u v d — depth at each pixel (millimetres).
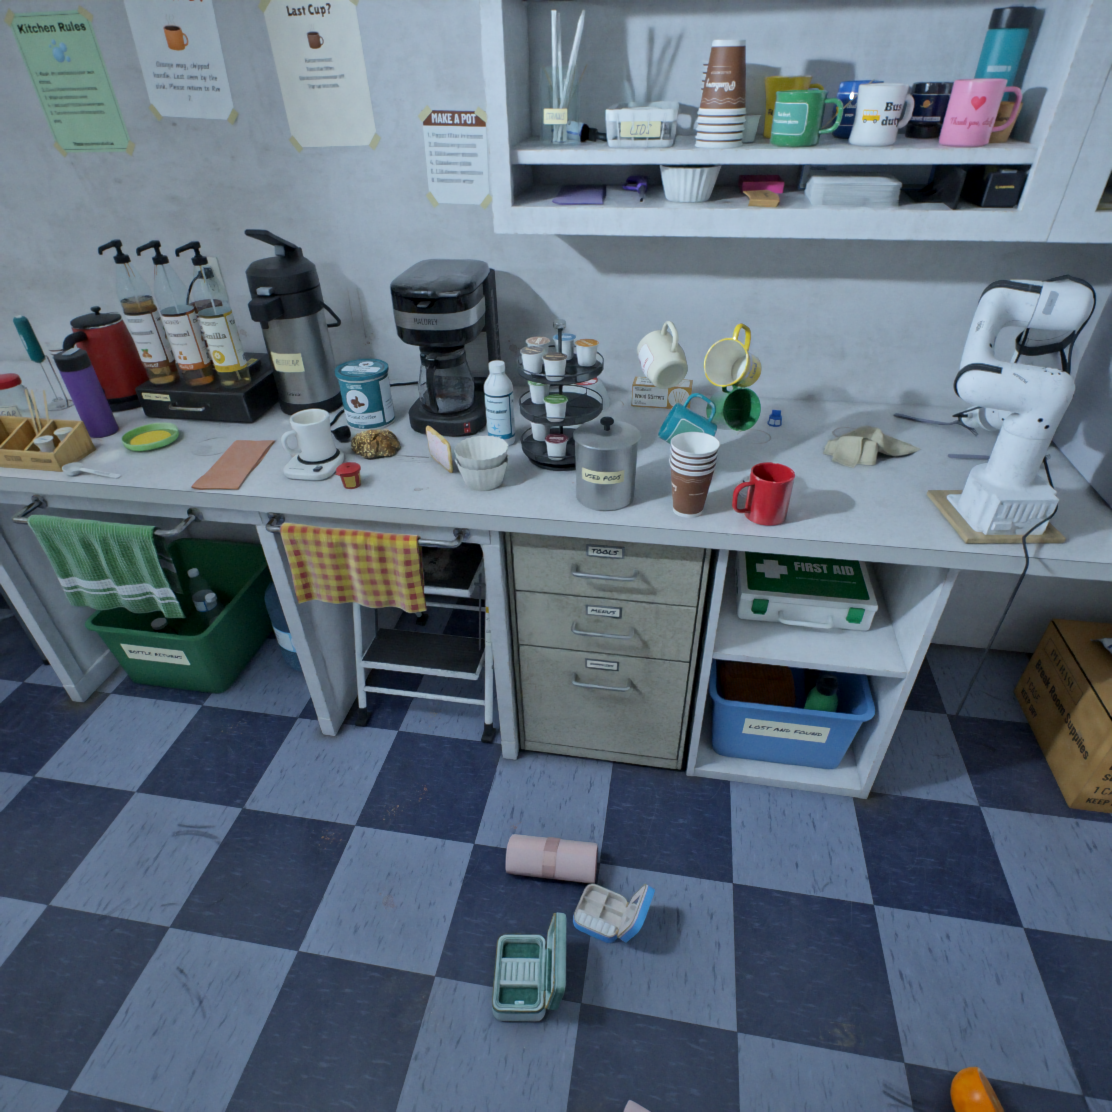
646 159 1327
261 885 1610
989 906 1537
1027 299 1259
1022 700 1992
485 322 1644
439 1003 1402
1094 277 1557
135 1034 1368
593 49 1467
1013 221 1265
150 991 1431
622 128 1317
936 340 1690
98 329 1760
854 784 1763
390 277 1832
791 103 1255
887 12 1353
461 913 1548
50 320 2087
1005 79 1202
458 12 1476
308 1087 1292
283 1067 1318
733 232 1355
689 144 1370
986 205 1285
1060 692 1810
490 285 1655
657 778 1825
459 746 1923
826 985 1415
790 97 1251
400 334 1570
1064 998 1387
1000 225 1272
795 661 1543
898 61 1393
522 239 1720
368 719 1998
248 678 2150
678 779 1821
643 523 1364
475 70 1531
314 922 1539
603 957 1467
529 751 1904
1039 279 1578
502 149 1341
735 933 1501
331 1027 1371
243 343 2020
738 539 1335
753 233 1350
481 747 1918
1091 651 1775
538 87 1524
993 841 1662
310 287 1651
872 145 1274
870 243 1594
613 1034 1352
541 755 1892
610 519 1378
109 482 1541
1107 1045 1321
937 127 1360
